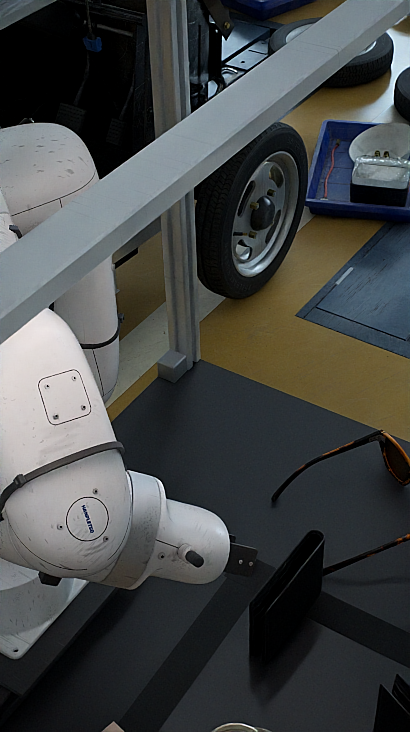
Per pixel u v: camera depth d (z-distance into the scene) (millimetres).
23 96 2787
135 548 658
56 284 497
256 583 1073
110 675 995
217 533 687
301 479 1183
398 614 1039
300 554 1007
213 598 1060
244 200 2587
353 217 3065
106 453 609
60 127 760
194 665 1000
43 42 2730
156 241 3004
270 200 2651
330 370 2546
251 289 2733
